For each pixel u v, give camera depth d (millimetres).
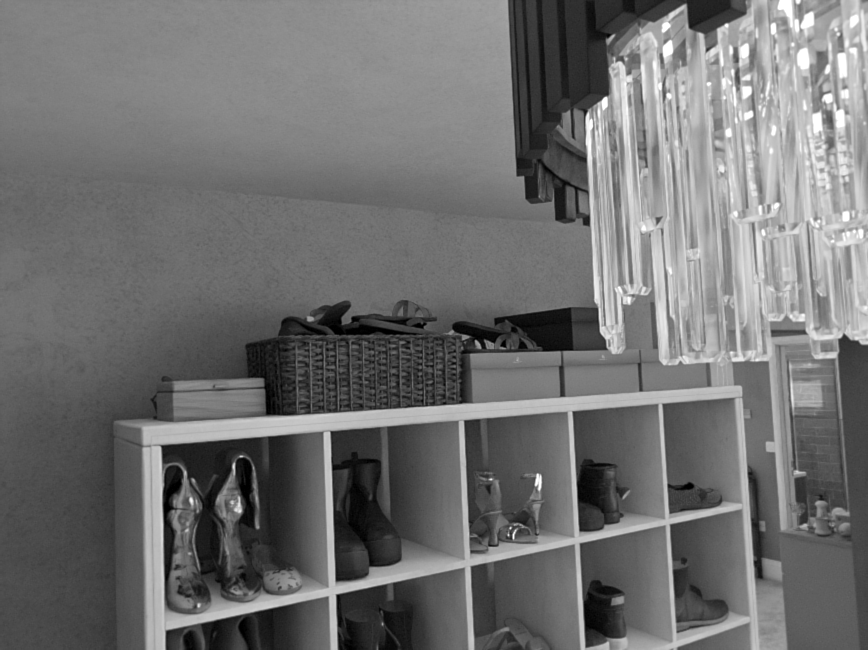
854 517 3675
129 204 1786
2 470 1606
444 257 2260
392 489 2052
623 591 2246
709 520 2390
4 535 1599
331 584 1556
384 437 2105
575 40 408
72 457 1680
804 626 4068
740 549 2291
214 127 1435
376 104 1351
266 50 1112
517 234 2419
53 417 1666
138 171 1704
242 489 1638
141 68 1156
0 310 1627
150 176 1748
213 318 1873
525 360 1895
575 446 2429
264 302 1947
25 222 1665
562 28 428
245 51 1113
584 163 750
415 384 1733
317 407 1602
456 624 1768
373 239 2134
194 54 1115
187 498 1539
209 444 1844
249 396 1587
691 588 2372
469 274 2305
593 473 2091
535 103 468
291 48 1109
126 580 1540
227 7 981
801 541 4081
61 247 1701
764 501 6316
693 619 2184
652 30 1101
